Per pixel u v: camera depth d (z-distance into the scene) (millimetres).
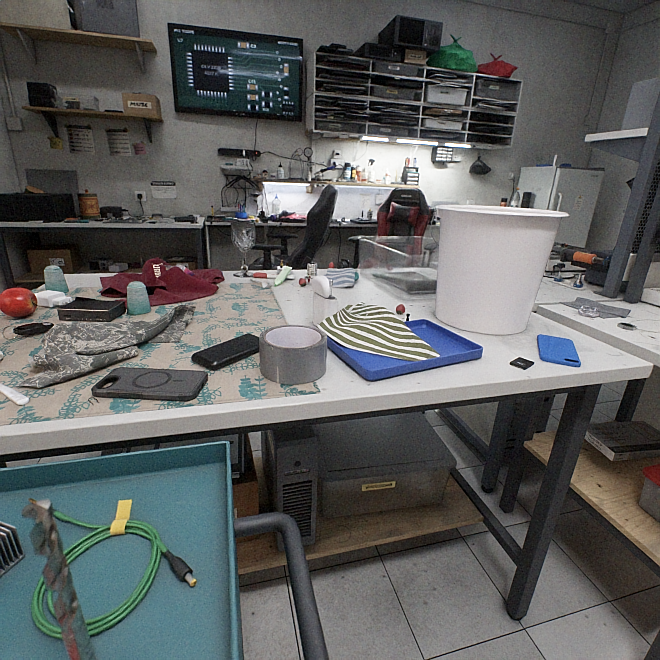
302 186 3828
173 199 3568
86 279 1165
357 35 3497
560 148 4429
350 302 1050
